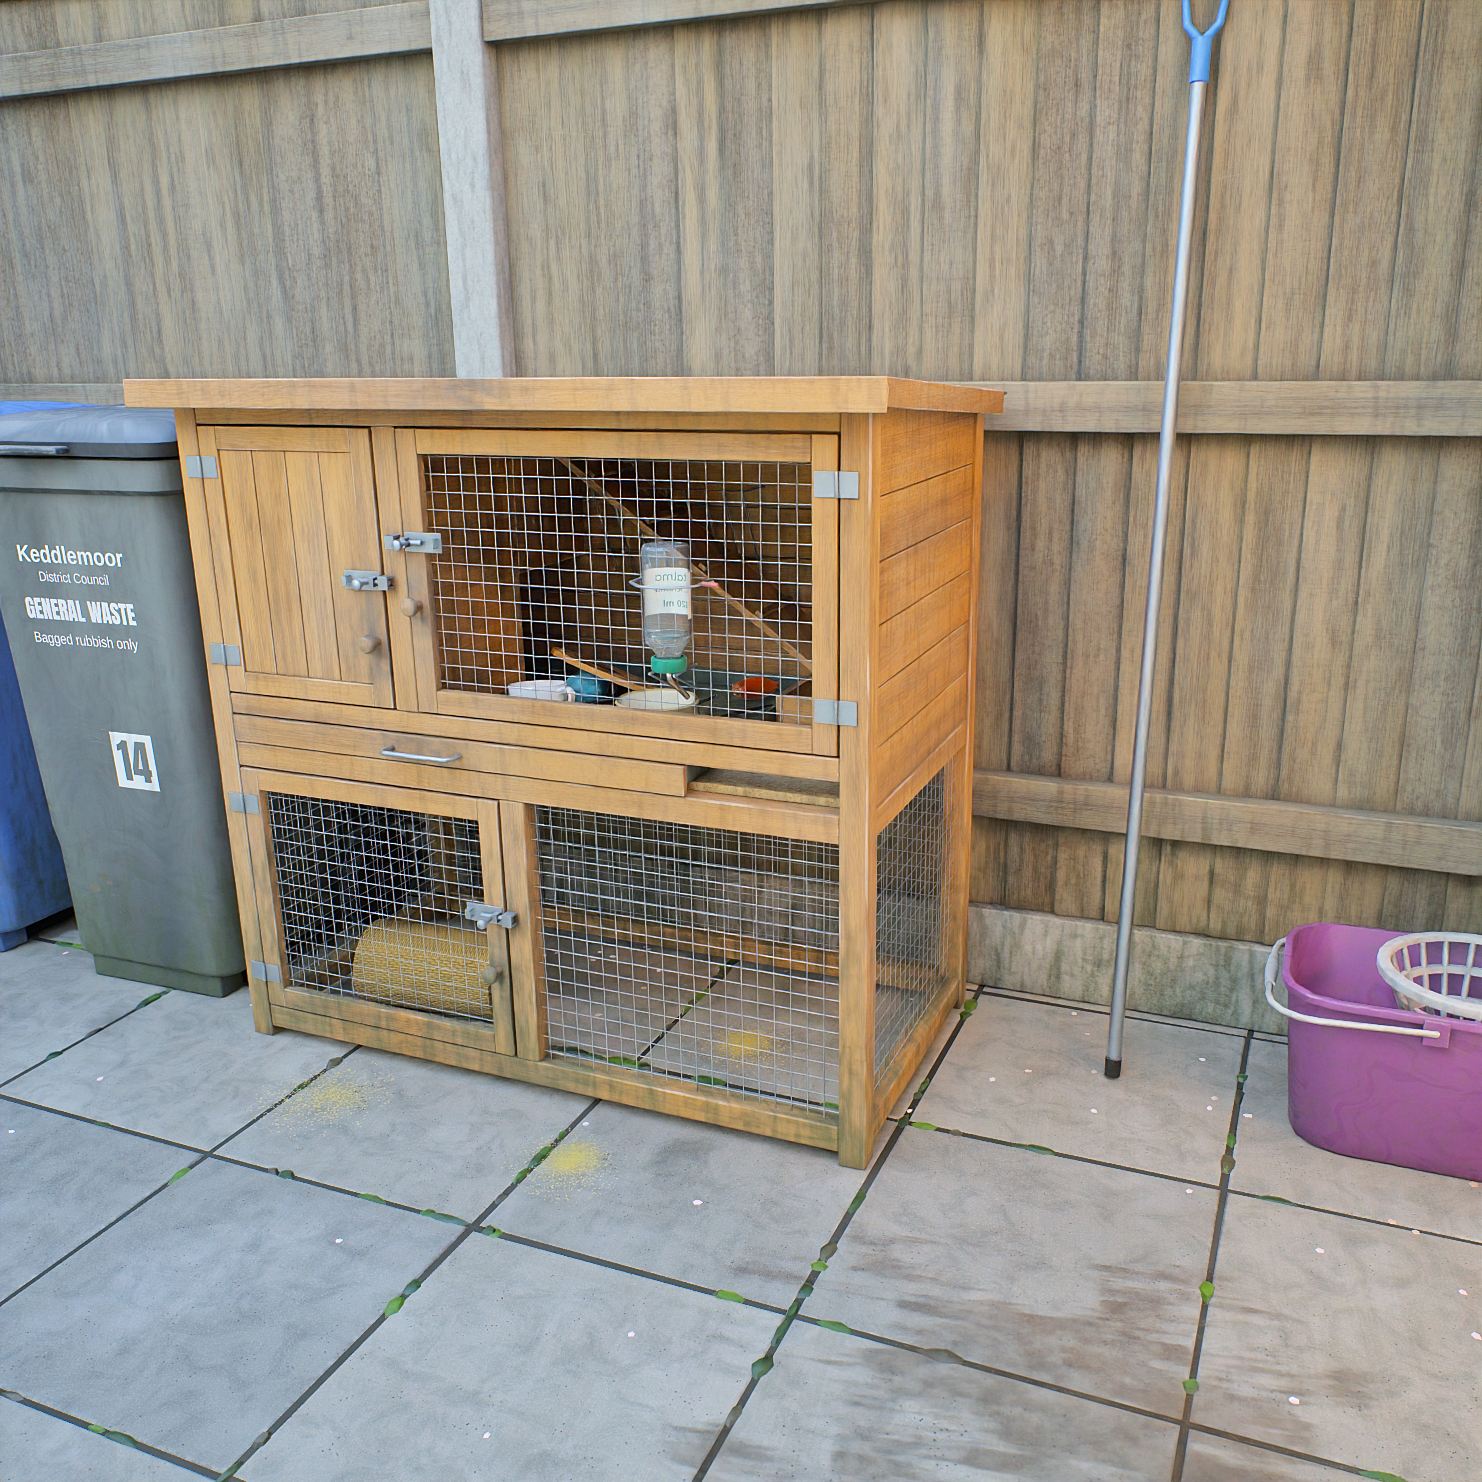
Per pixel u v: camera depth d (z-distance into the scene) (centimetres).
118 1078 223.3
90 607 229.3
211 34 256.9
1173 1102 211.1
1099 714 229.6
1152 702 225.5
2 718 258.2
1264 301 202.7
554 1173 196.1
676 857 270.2
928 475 192.1
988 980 248.4
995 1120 207.3
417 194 254.1
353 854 269.9
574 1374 158.0
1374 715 212.4
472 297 248.7
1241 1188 189.7
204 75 261.6
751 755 184.3
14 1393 156.5
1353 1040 189.6
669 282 239.1
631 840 273.2
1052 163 209.3
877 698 178.5
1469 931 215.5
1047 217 211.6
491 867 206.6
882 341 226.8
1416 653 207.3
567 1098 215.1
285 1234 183.5
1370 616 208.7
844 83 218.4
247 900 229.1
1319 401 199.9
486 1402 154.1
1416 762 211.7
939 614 204.7
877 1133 204.2
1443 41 186.0
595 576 248.4
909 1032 220.9
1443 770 210.8
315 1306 169.7
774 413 170.1
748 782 192.2
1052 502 223.2
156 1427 151.3
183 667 227.6
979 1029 234.2
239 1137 206.1
